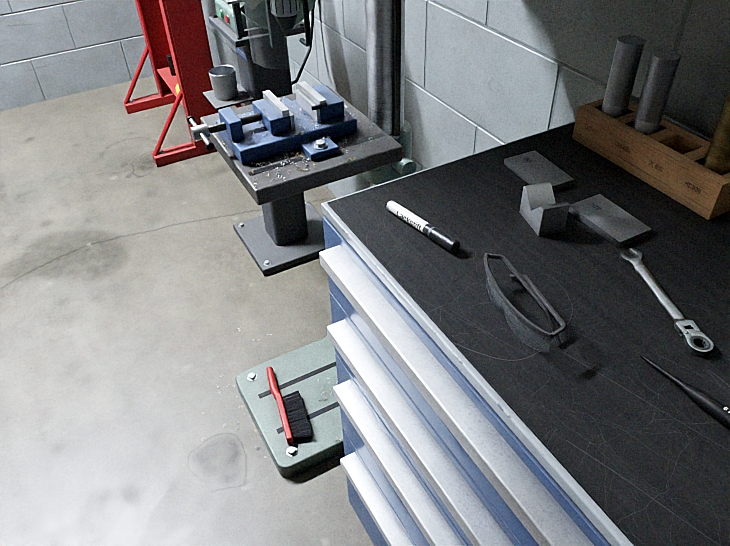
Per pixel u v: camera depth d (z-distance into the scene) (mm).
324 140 1181
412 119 1863
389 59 1232
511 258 812
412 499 939
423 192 936
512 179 958
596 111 997
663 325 713
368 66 1265
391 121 1323
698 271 784
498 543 725
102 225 2566
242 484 1647
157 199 2704
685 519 535
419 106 1800
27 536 1545
